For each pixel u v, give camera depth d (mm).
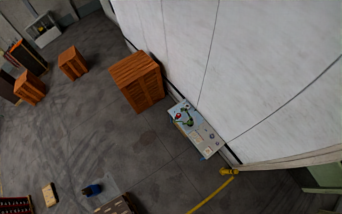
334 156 678
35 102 5272
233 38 1227
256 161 2112
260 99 1376
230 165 3333
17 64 7525
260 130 1642
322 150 809
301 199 2497
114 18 7412
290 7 571
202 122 3189
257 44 1023
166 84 4397
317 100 734
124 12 3535
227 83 1776
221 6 1076
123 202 2896
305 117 909
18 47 4343
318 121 786
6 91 4692
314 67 650
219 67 1727
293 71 839
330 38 444
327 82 597
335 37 409
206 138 2998
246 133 1998
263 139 1667
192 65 2317
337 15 329
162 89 4217
